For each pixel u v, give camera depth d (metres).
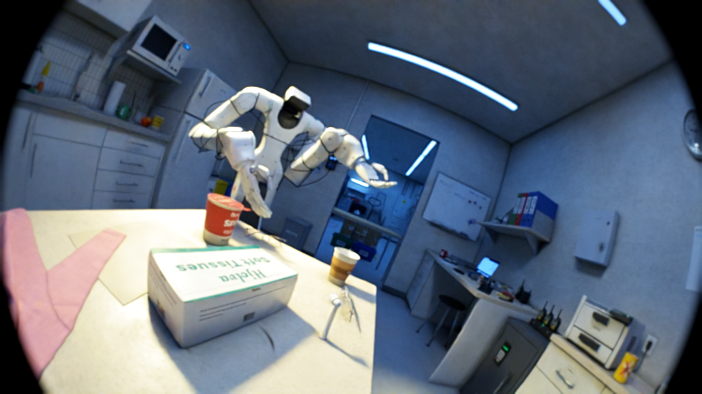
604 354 0.324
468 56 1.575
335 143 0.853
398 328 1.940
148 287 0.205
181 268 0.216
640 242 0.456
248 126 2.871
